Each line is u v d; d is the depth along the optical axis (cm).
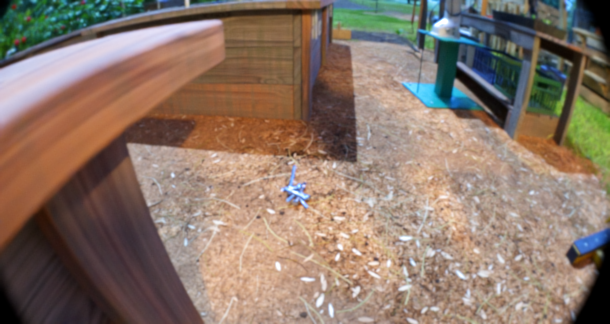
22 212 6.3
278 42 126.7
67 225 13.0
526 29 102.3
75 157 9.2
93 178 15.5
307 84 134.7
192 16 125.2
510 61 149.9
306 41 124.4
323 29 228.7
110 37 22.2
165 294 24.1
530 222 74.9
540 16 330.2
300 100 139.3
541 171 100.8
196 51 18.7
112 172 17.5
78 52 16.0
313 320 56.0
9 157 5.8
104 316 19.2
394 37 426.3
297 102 140.0
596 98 201.3
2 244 5.2
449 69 167.3
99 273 15.5
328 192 95.6
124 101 12.1
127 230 19.2
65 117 8.4
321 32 228.0
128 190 19.4
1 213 5.3
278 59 130.8
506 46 401.6
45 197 7.5
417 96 175.6
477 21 161.8
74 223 13.6
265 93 140.4
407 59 279.9
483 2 158.0
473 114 156.3
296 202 87.9
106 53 12.4
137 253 20.3
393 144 123.6
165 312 23.7
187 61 17.7
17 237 11.4
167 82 15.7
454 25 151.0
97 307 18.5
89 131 9.9
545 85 130.9
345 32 376.4
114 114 11.5
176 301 26.2
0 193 5.4
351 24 566.3
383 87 192.4
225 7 112.8
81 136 9.4
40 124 7.2
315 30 149.6
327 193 95.5
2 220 5.3
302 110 141.8
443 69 168.3
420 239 75.5
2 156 5.5
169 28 20.0
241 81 139.1
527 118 127.9
